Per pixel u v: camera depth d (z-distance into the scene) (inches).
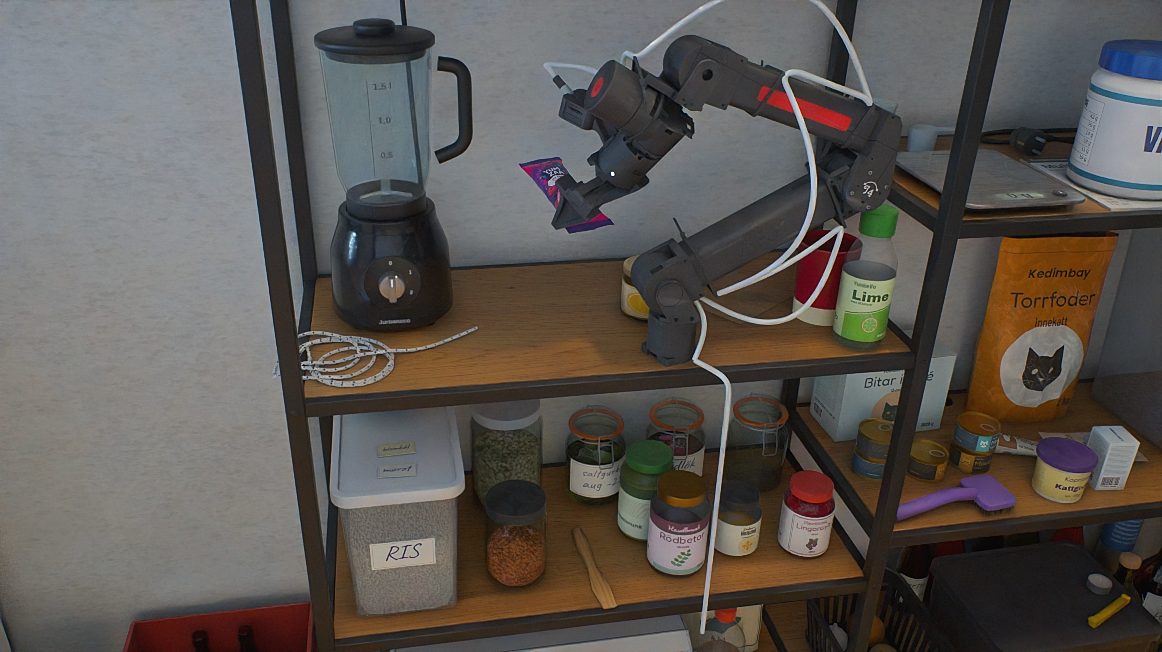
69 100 50.16
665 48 54.63
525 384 45.48
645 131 41.53
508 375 46.16
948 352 61.96
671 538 54.04
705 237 45.75
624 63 42.53
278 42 49.32
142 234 54.05
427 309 49.56
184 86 50.87
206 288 56.17
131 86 50.40
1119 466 57.77
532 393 45.54
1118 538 74.79
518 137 55.44
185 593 65.82
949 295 66.08
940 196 49.06
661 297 44.95
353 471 49.81
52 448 59.05
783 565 56.66
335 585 54.50
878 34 56.57
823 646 67.46
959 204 44.97
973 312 67.12
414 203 48.11
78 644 66.14
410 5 51.08
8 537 61.33
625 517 57.87
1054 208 47.76
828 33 55.98
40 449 58.93
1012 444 61.25
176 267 55.27
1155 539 81.53
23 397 57.19
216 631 65.77
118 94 50.46
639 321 51.54
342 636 51.04
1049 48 58.98
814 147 59.14
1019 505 57.09
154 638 65.08
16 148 50.76
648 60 54.77
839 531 59.62
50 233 53.10
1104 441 57.45
